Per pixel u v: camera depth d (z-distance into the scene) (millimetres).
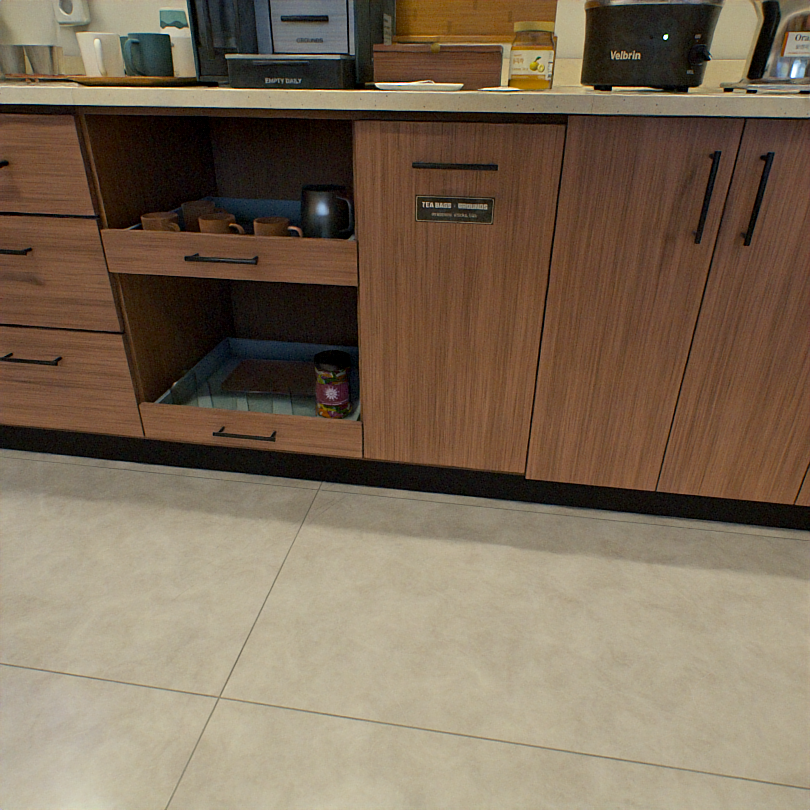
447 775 937
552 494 1508
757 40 1150
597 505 1502
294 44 1255
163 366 1606
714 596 1262
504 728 1005
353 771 941
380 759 958
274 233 1323
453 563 1341
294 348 1905
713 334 1216
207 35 1163
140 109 1210
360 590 1269
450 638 1163
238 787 919
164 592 1260
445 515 1485
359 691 1062
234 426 1504
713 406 1285
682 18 1096
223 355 1898
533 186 1143
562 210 1154
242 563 1336
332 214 1494
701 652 1139
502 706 1039
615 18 1129
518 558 1356
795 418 1269
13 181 1301
